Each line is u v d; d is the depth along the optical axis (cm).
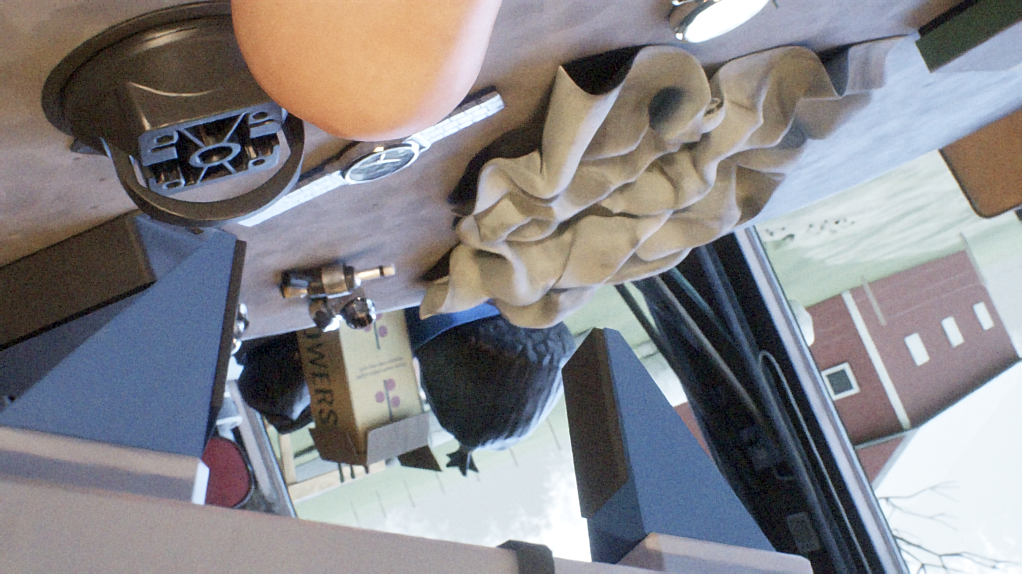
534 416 226.7
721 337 288.5
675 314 298.4
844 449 276.6
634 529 15.2
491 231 60.9
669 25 45.2
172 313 13.9
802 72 58.4
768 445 277.7
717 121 53.8
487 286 72.4
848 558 265.5
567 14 39.6
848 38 58.8
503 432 228.6
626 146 54.6
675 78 50.8
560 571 11.2
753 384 283.5
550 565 11.1
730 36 50.1
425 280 78.4
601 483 16.1
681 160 62.3
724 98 53.0
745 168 73.2
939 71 63.1
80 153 34.9
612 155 55.4
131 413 12.6
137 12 28.0
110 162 36.5
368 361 212.2
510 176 52.2
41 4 26.0
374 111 24.7
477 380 220.9
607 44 44.5
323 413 218.7
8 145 32.4
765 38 52.6
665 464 16.1
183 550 9.5
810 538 275.4
